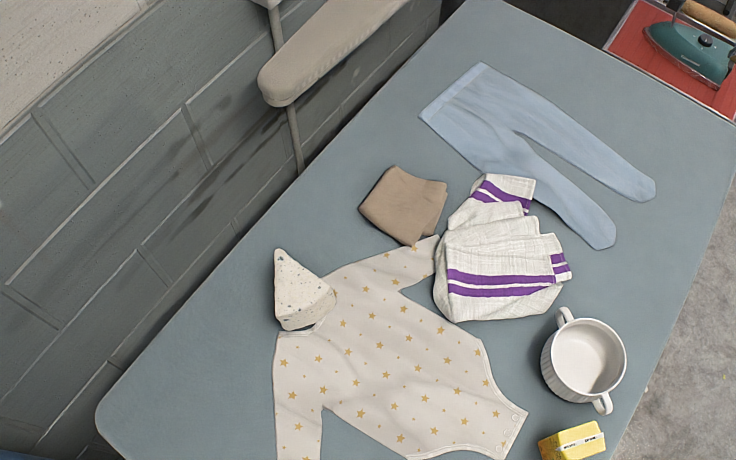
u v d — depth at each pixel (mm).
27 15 565
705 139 1026
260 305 861
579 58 1115
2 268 725
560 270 885
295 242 912
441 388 803
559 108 1049
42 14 581
